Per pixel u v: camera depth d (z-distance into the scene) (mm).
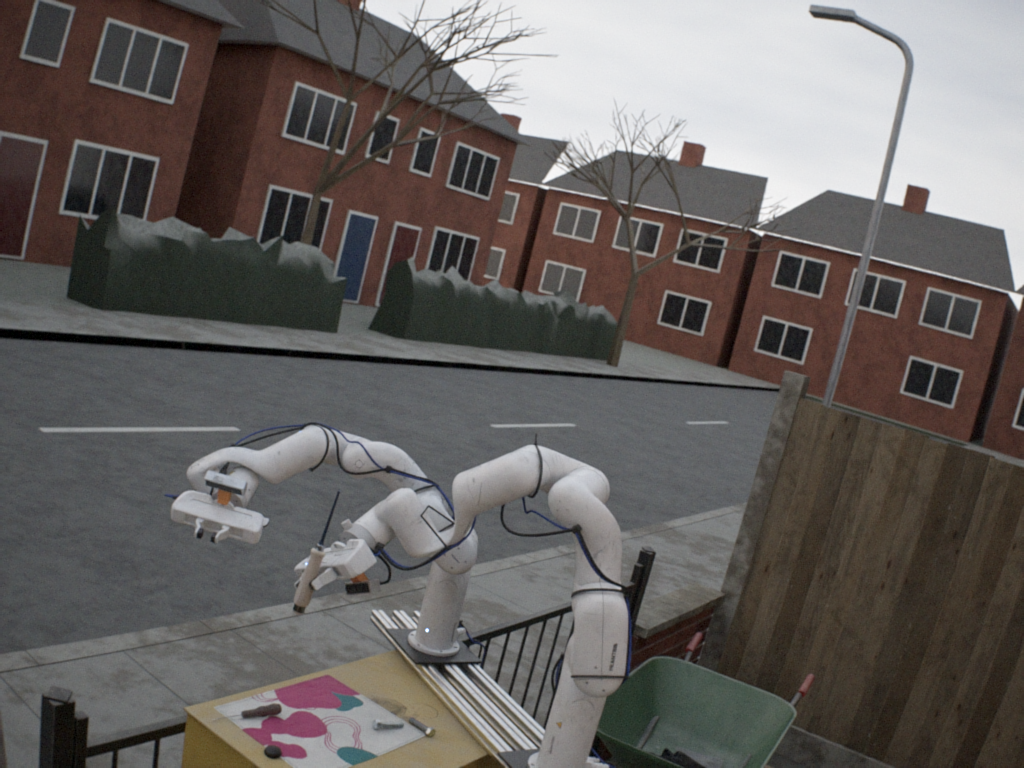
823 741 4099
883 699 3979
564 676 1747
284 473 2108
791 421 4229
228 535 1936
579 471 1762
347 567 1712
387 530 1863
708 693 3510
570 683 1735
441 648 2203
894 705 3947
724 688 3503
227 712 1733
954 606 3829
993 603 3734
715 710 3471
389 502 1822
